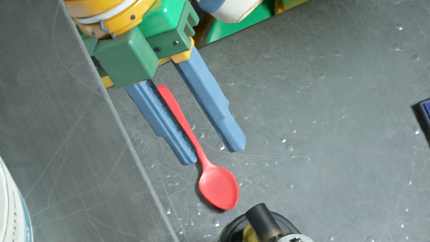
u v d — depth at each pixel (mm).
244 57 1153
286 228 1067
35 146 560
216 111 846
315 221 1085
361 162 1107
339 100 1133
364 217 1085
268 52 1155
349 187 1097
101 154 558
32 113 567
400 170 1103
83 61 577
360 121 1124
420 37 1158
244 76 1145
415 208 1088
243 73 1146
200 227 1085
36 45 581
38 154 558
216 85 847
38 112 567
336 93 1136
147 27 790
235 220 1077
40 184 552
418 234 1078
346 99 1133
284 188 1098
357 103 1131
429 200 1091
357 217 1085
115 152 558
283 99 1134
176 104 1128
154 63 798
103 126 563
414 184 1097
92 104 568
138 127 1126
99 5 766
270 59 1152
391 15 1168
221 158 1111
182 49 798
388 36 1159
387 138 1116
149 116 860
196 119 1128
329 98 1134
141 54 784
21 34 584
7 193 485
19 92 571
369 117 1125
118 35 786
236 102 1134
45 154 558
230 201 1084
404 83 1139
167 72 1148
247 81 1143
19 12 589
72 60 578
